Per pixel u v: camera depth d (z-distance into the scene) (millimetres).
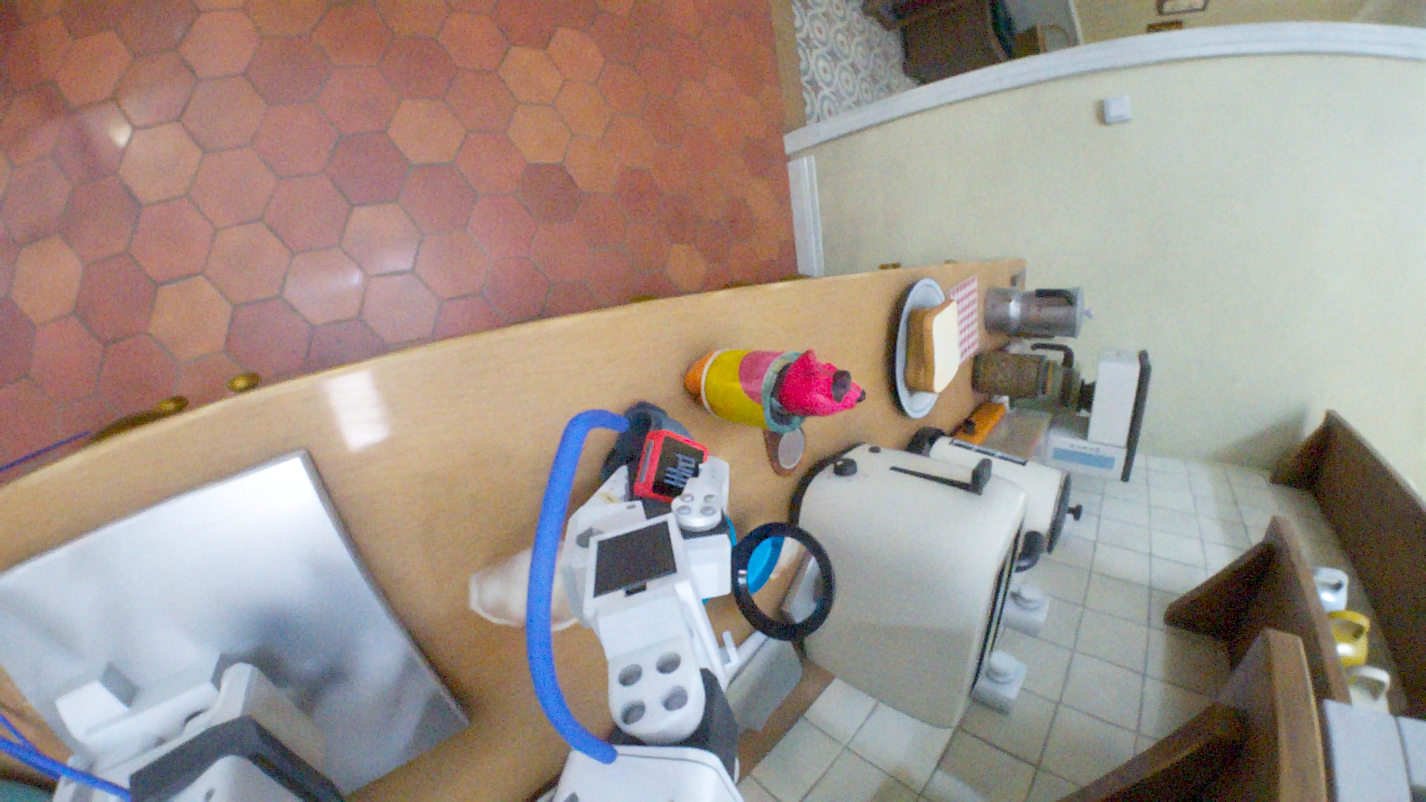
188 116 407
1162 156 778
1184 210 786
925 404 581
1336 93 417
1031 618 552
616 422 83
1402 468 497
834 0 1619
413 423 174
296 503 132
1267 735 102
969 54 1897
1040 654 526
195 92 401
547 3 840
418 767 182
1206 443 898
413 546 179
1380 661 265
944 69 2090
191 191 452
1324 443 609
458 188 822
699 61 1199
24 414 257
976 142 1098
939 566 294
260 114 506
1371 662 274
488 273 910
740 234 1459
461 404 189
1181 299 859
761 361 235
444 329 862
